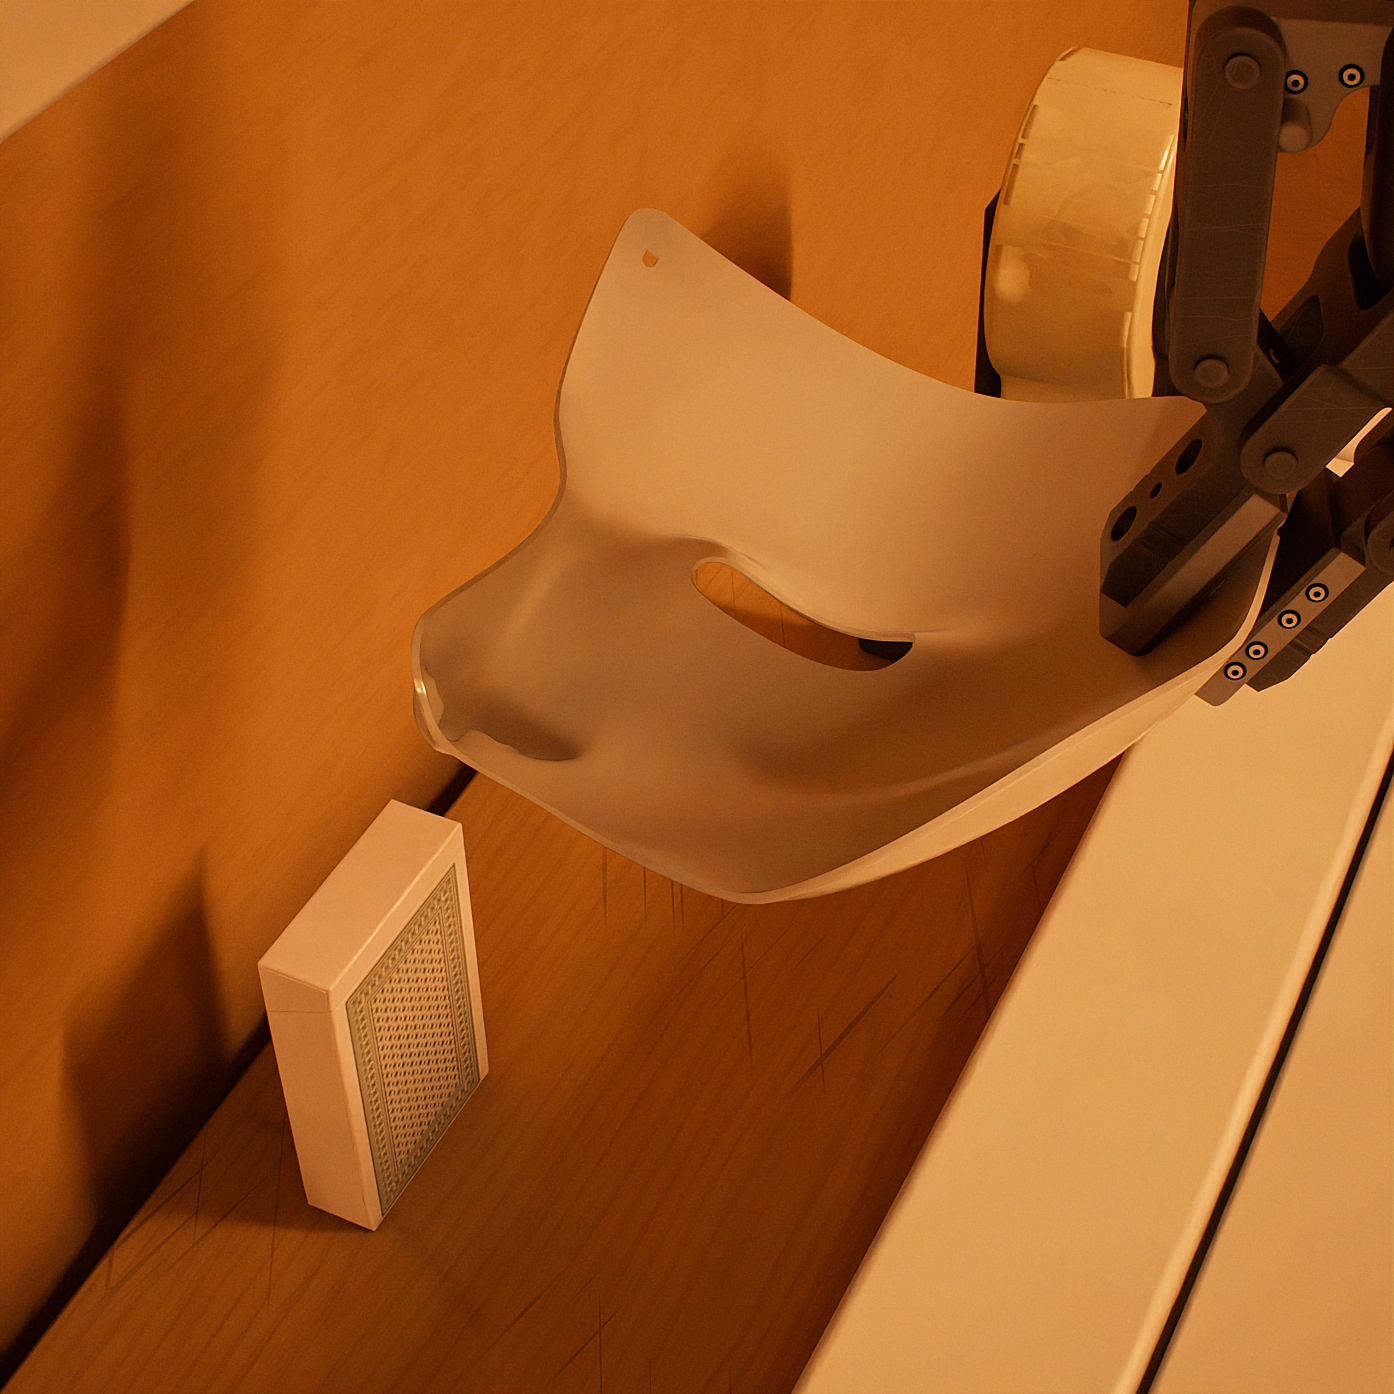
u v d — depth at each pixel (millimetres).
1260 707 556
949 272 1089
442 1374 583
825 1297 599
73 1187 613
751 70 821
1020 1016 488
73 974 588
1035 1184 457
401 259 641
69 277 512
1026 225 737
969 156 1070
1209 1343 431
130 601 569
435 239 655
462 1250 611
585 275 747
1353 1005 490
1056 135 736
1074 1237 448
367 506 662
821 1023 666
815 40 866
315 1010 563
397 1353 587
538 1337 591
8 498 514
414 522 690
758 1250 610
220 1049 667
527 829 724
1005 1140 465
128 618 570
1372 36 330
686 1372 583
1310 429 362
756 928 693
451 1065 630
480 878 709
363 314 631
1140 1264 442
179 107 531
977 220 1107
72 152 500
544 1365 585
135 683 580
